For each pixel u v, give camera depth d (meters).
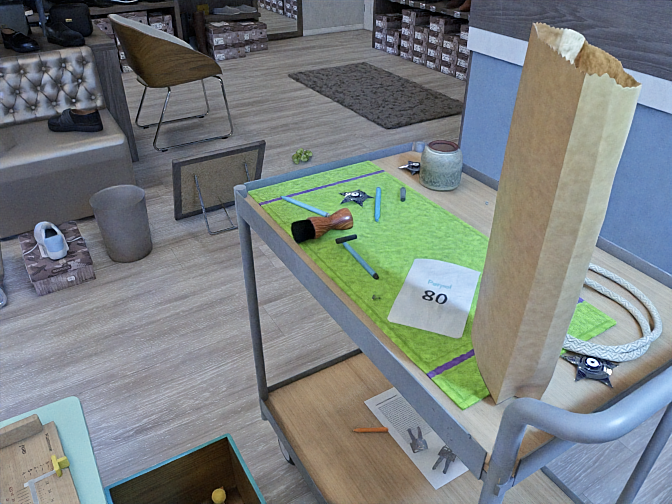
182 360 1.797
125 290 2.113
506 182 0.571
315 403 1.396
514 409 0.501
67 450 0.970
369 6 6.045
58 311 2.003
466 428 0.610
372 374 1.482
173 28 4.751
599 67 0.494
